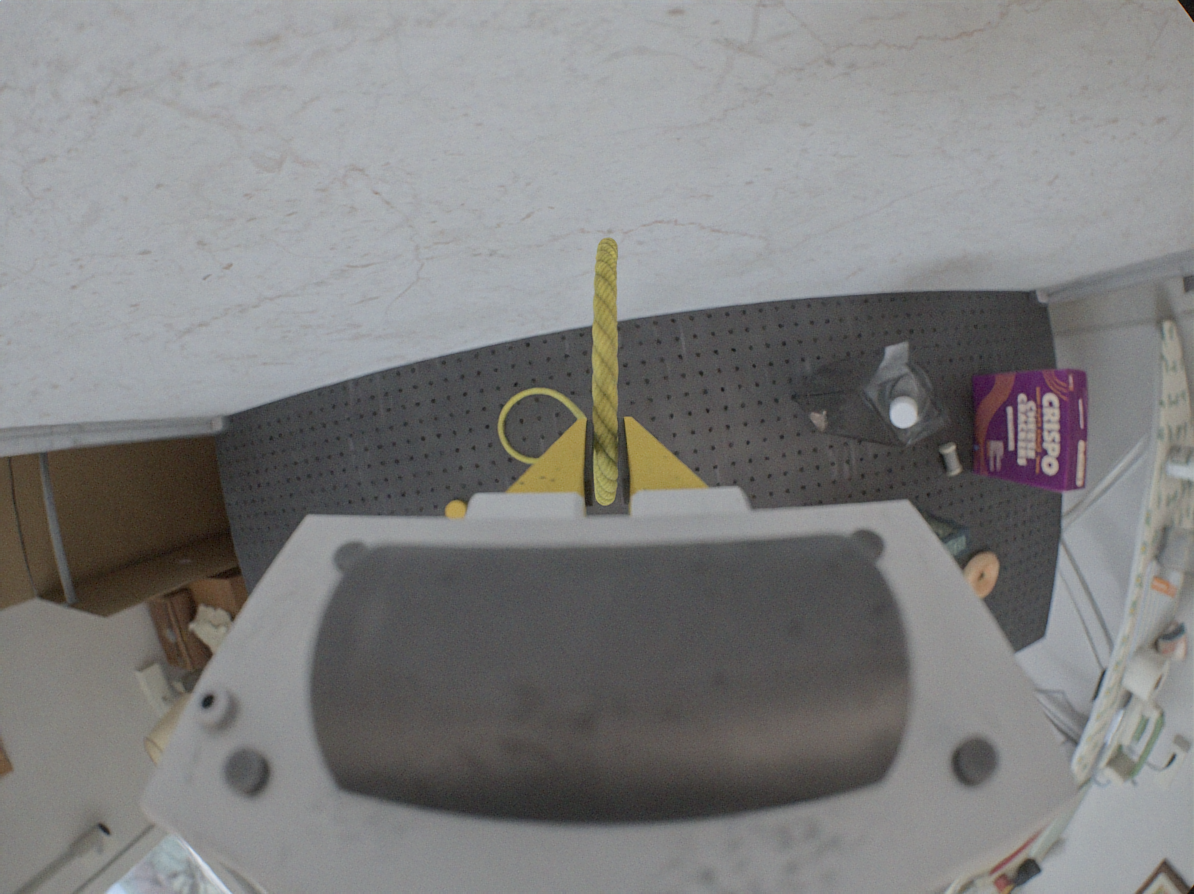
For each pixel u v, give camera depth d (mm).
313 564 62
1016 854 560
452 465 641
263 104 98
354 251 240
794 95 141
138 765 622
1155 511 380
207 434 648
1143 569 391
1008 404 466
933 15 72
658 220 281
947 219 268
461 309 423
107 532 748
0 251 66
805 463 595
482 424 631
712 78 133
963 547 451
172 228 139
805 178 222
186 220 140
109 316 181
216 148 107
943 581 50
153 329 232
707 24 102
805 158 197
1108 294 554
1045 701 901
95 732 534
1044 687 926
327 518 72
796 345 582
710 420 602
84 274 128
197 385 423
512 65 118
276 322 318
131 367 281
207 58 66
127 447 852
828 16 89
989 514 568
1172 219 120
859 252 371
